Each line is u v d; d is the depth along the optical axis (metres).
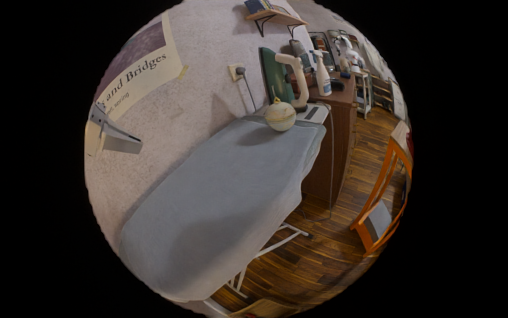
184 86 0.442
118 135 0.140
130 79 0.271
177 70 0.398
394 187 0.682
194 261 0.182
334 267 0.558
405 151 0.182
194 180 0.362
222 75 0.538
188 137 0.511
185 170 0.414
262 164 0.331
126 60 0.208
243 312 0.397
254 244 0.215
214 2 0.303
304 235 0.900
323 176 0.851
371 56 1.042
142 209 0.325
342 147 0.623
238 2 0.386
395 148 0.258
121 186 0.330
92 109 0.055
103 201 0.242
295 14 0.773
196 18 0.325
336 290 0.309
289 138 0.374
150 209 0.319
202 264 0.174
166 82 0.387
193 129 0.518
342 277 0.420
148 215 0.301
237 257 0.190
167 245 0.216
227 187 0.309
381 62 0.830
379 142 1.205
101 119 0.089
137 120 0.349
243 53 0.571
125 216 0.338
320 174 0.862
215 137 0.506
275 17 0.490
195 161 0.434
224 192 0.300
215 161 0.399
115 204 0.301
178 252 0.200
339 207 0.948
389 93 1.312
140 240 0.228
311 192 1.043
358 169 1.124
